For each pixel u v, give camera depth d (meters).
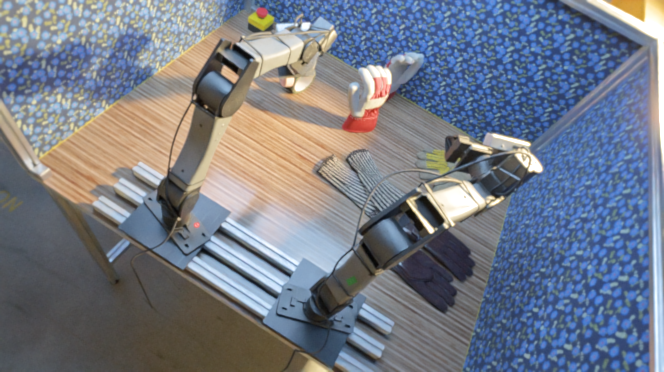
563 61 1.114
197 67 1.289
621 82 1.054
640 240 0.674
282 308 0.914
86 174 1.004
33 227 1.768
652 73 0.887
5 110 0.801
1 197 1.802
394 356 0.956
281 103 1.297
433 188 1.246
